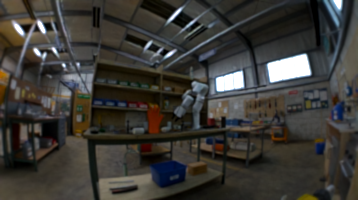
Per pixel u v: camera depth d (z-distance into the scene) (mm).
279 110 4540
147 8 5083
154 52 9055
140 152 2548
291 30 4140
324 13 1450
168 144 4740
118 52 8607
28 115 1157
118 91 1622
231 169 2222
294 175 1433
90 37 7082
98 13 3242
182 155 3338
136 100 1756
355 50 623
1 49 2883
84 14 4406
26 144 1105
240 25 2312
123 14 5427
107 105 1341
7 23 2232
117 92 1613
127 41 7870
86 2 4132
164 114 1982
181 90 2002
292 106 4080
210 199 1303
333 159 622
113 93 1580
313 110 3324
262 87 5317
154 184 1379
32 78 7890
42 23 3929
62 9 3785
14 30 2955
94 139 878
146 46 8238
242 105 6165
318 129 3064
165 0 4549
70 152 2416
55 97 10273
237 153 2669
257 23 4830
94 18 3427
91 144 850
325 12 1421
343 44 1006
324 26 2045
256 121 5152
